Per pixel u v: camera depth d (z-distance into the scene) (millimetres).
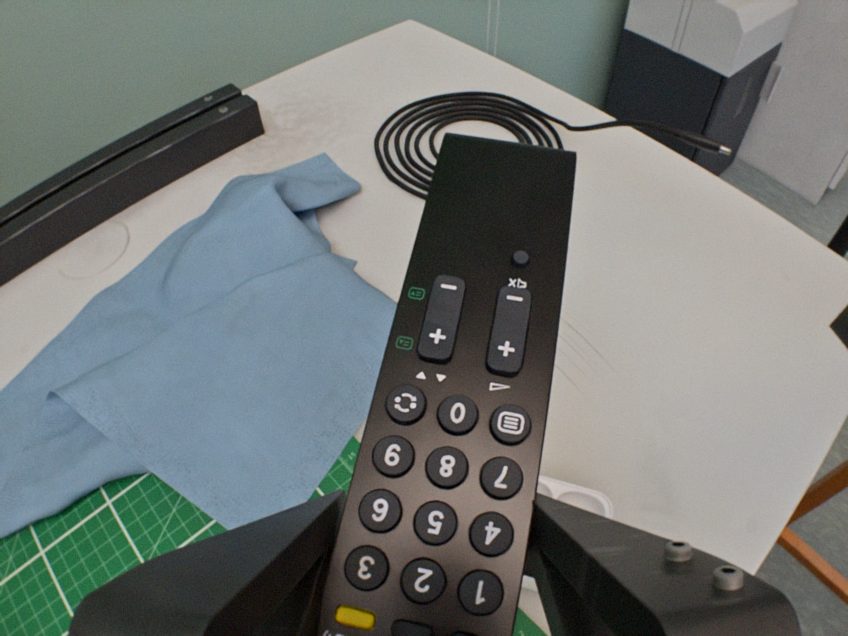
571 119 513
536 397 136
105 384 309
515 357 139
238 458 303
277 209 366
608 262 403
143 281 395
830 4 1178
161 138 445
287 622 104
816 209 1539
